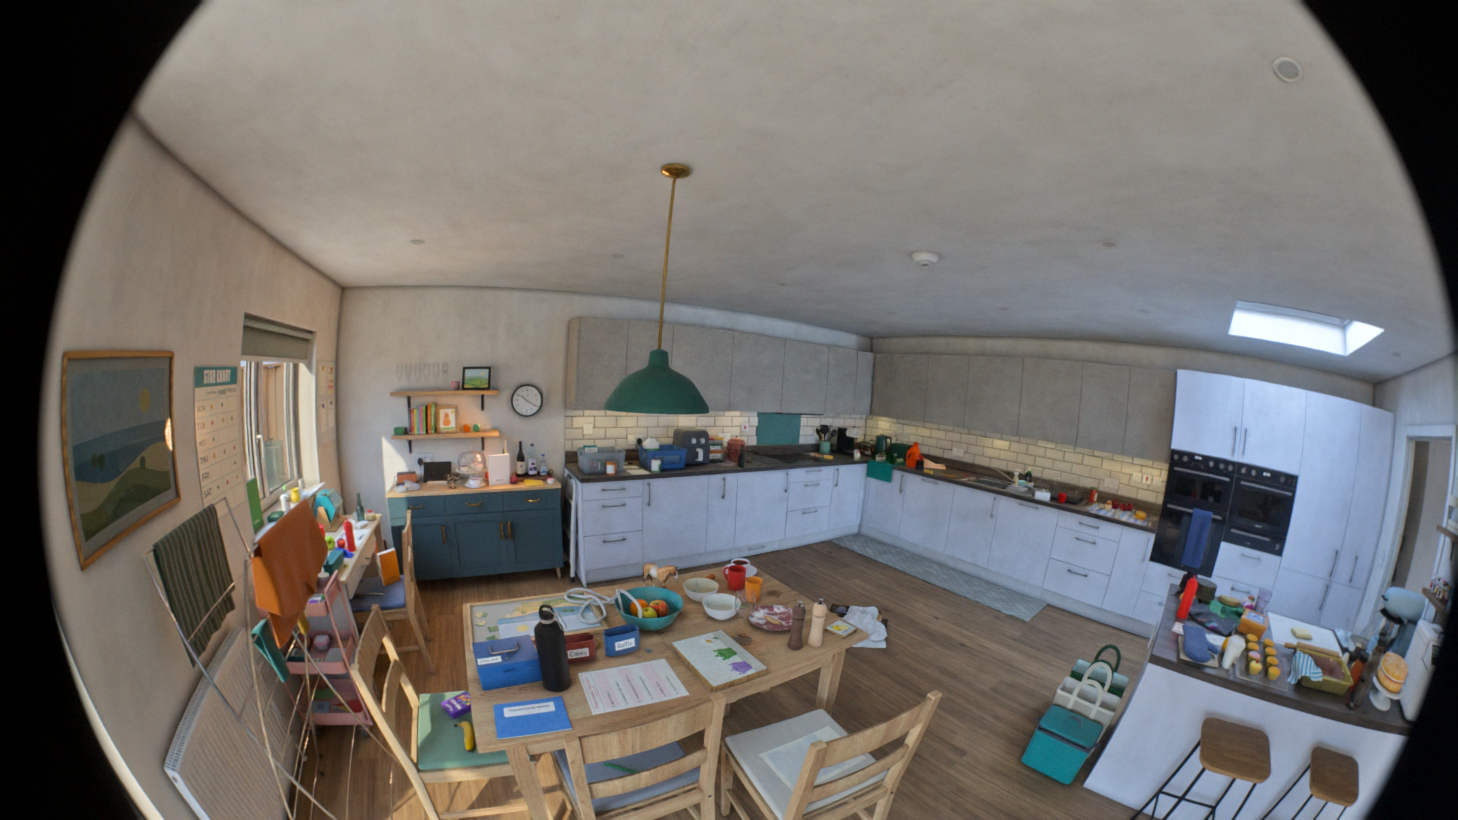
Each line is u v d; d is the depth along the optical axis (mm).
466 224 1656
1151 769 1041
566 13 514
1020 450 4031
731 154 1206
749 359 4163
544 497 3264
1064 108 645
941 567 4195
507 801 1267
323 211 1076
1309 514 1286
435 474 2966
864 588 3725
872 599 3513
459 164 1077
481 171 1165
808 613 1783
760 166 1284
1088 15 333
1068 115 665
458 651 2211
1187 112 422
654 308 3948
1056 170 935
